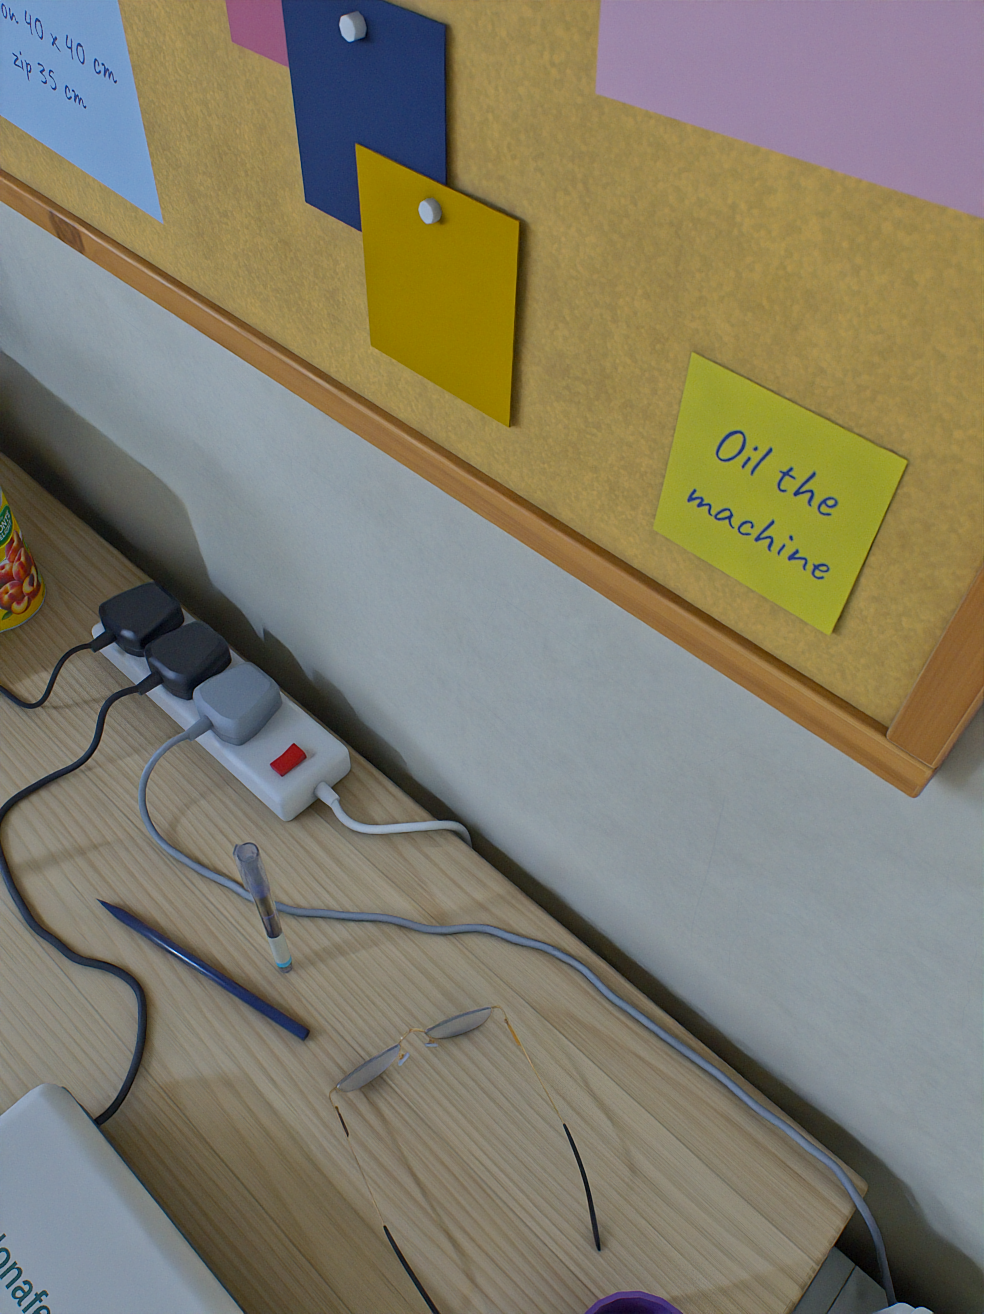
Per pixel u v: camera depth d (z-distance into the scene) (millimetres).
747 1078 637
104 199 536
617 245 321
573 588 465
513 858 695
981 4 217
